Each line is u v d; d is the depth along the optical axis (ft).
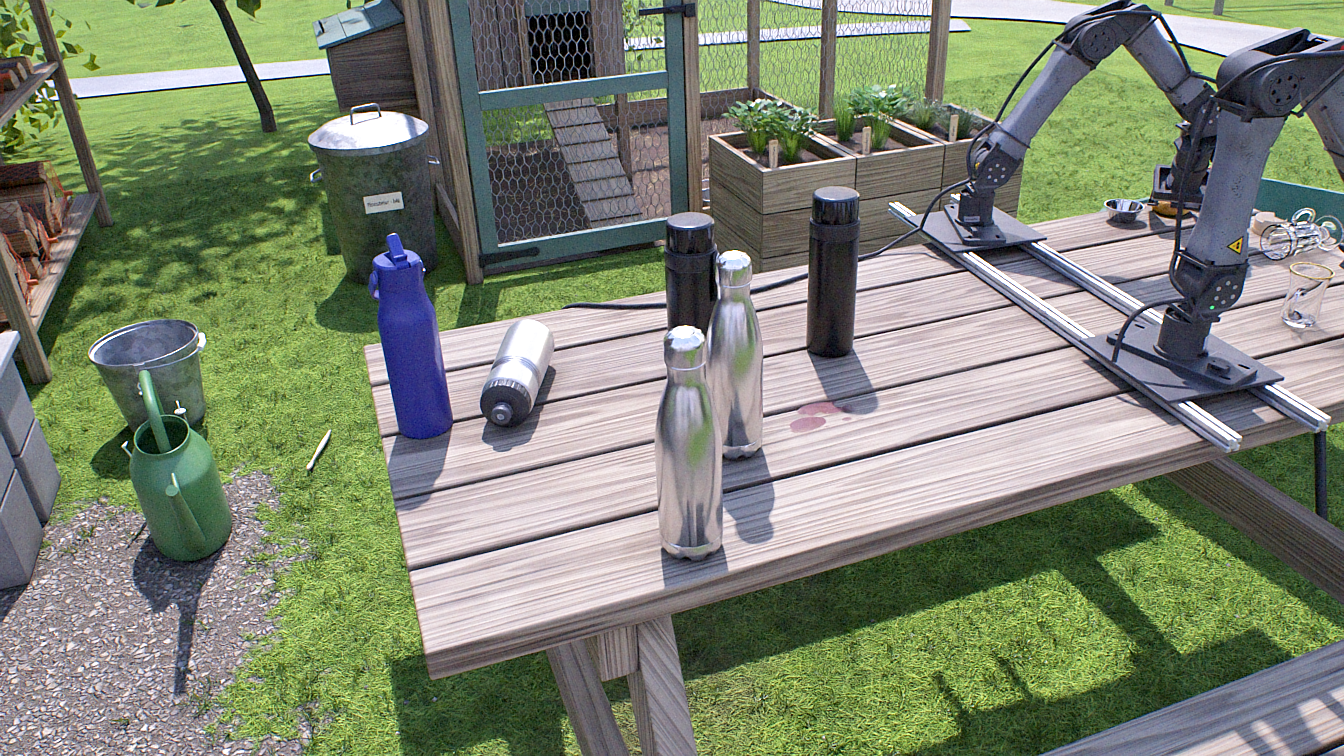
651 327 5.161
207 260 12.945
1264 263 5.606
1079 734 5.796
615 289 11.631
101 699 6.303
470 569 3.527
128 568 7.455
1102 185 14.230
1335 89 3.869
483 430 4.342
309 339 10.776
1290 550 5.410
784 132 10.921
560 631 3.323
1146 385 4.293
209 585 7.254
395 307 4.012
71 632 6.857
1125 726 4.017
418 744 5.917
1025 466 3.953
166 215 14.603
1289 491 7.758
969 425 4.233
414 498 3.916
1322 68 3.766
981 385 4.524
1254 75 3.811
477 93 10.916
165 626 6.884
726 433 3.981
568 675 4.560
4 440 7.422
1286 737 3.929
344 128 11.320
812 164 10.736
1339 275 5.430
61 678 6.474
